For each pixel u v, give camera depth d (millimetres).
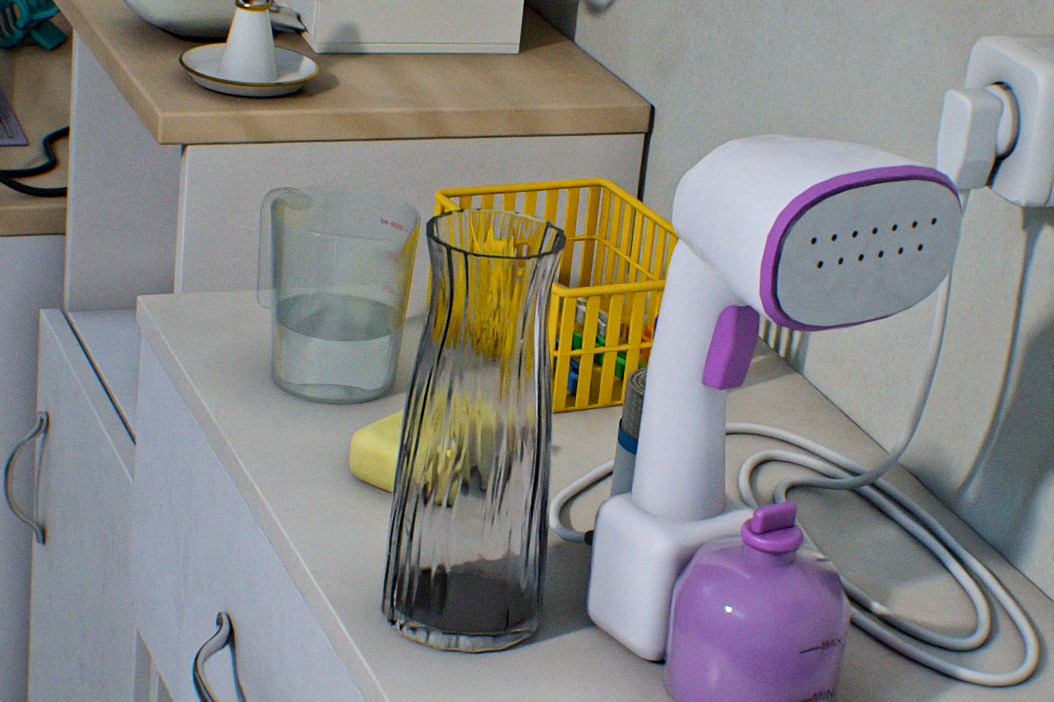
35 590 2208
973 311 1482
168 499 1638
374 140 1793
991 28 1449
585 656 1306
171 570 1640
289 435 1509
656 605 1287
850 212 1157
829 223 1152
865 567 1428
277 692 1431
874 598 1395
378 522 1419
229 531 1507
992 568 1442
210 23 1860
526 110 1823
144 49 1855
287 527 1403
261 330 1647
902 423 1562
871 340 1592
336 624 1318
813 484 1508
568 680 1283
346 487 1454
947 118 1361
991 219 1459
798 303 1159
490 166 1832
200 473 1562
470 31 1918
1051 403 1413
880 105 1567
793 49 1666
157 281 2144
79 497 2026
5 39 2523
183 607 1616
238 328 1646
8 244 2134
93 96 2063
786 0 1671
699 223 1201
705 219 1193
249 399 1549
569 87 1873
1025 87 1339
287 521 1409
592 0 1957
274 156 1771
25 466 2216
